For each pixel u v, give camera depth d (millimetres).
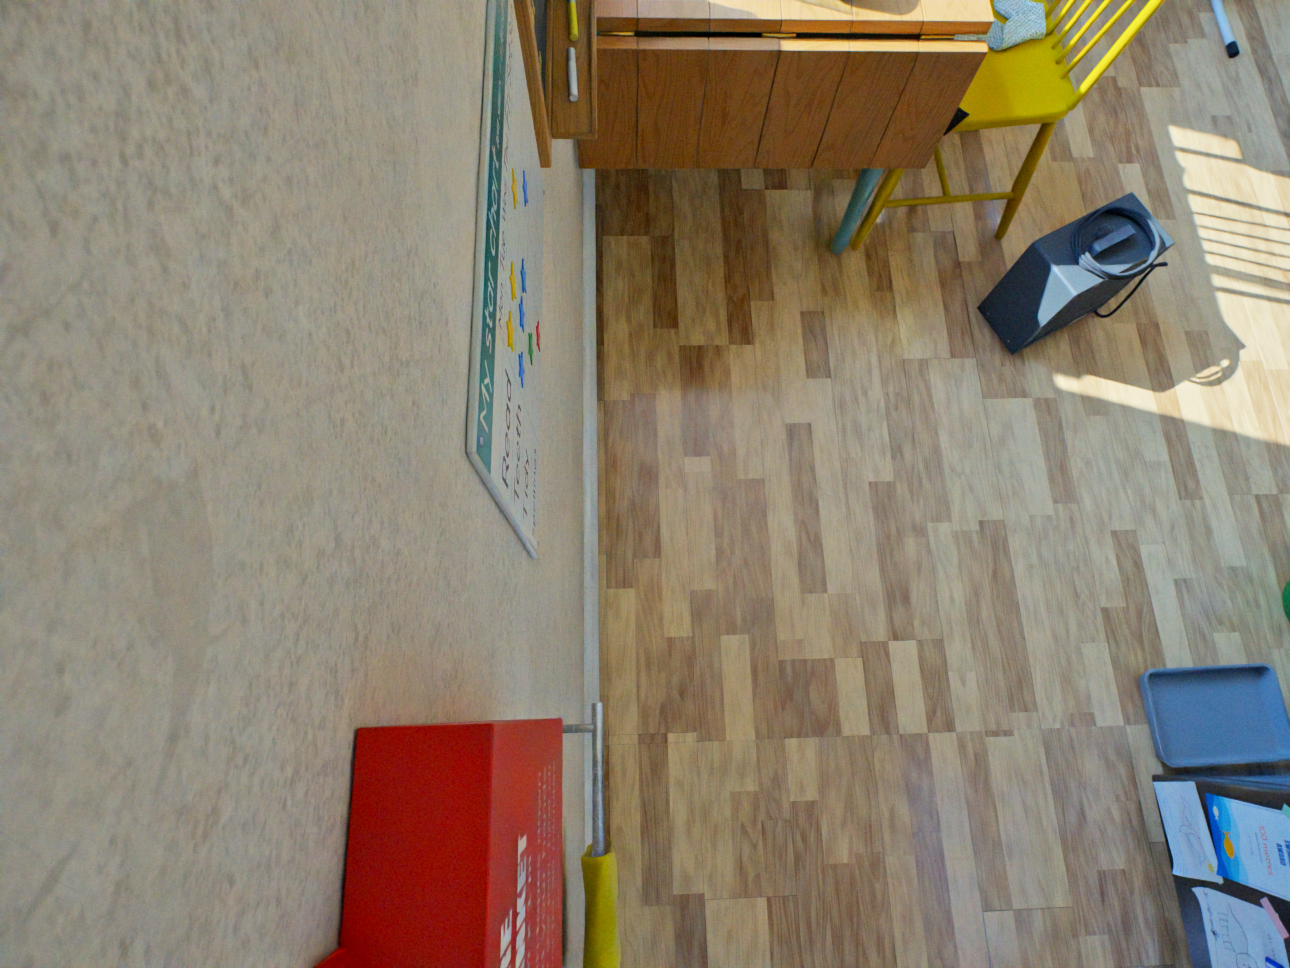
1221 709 1698
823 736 1644
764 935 1522
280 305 197
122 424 134
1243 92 2253
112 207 133
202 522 159
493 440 477
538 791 357
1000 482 1842
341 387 239
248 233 181
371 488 265
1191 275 2049
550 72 852
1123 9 1488
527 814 318
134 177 139
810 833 1584
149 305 142
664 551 1752
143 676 138
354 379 250
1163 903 1573
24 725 111
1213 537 1824
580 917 1226
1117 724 1680
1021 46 1682
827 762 1628
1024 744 1658
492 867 237
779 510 1795
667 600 1718
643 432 1839
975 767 1639
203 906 156
